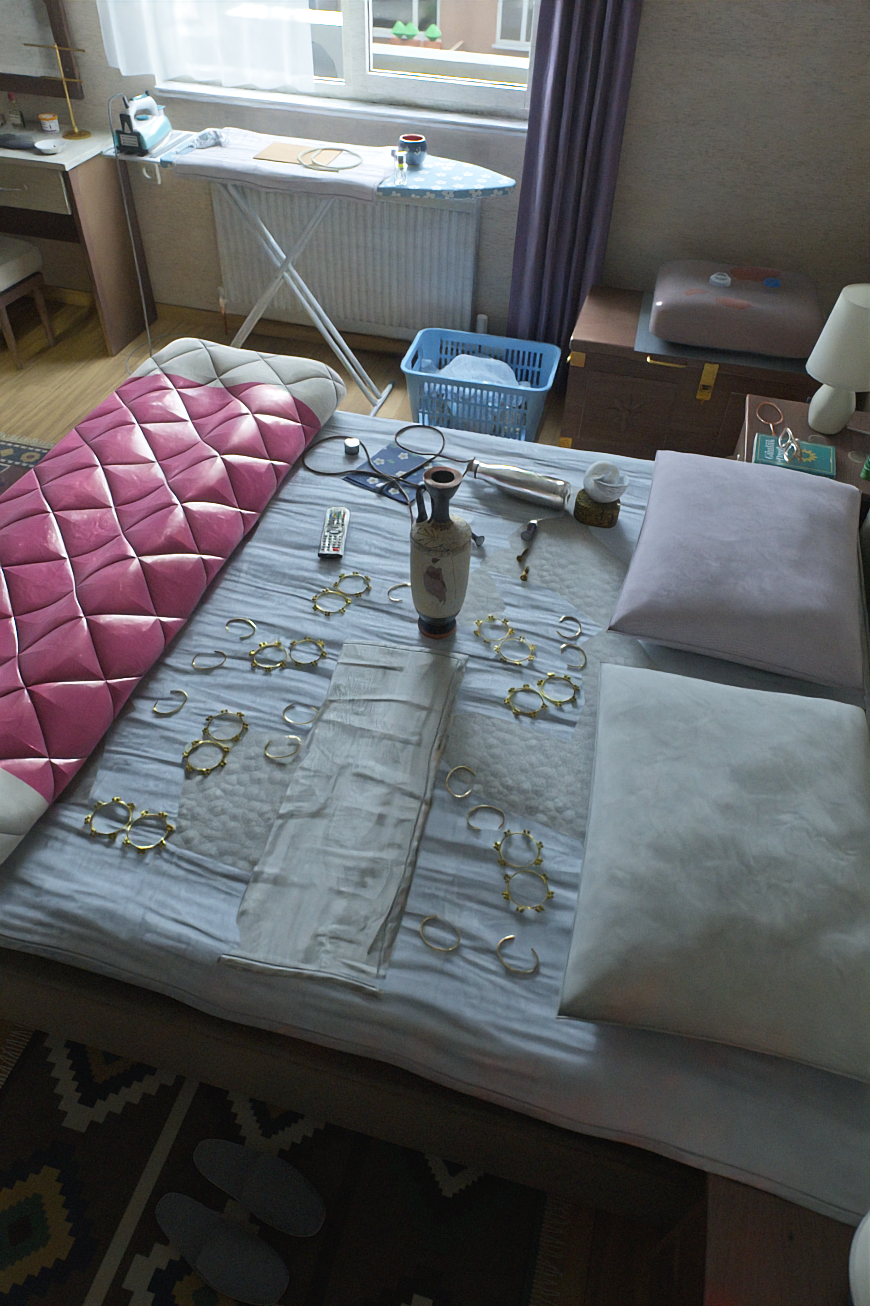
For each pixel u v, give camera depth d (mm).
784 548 1763
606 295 3109
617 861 1271
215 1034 1437
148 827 1432
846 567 1769
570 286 3246
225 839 1418
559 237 3181
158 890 1351
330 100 3215
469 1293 1470
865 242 3026
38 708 1457
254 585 1857
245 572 1885
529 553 1957
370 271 3472
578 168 2972
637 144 3008
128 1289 1460
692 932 1189
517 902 1356
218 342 3837
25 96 3465
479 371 3305
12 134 3319
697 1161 1121
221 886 1361
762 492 1899
